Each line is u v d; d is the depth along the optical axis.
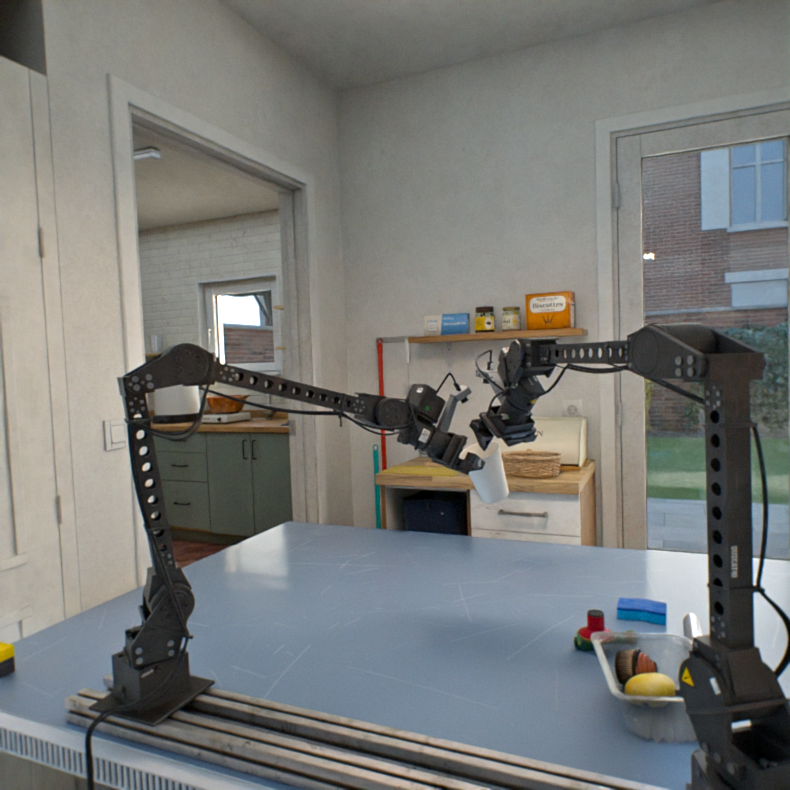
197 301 5.343
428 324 2.652
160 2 1.883
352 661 1.225
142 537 1.780
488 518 2.220
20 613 1.448
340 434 2.877
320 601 1.542
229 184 4.259
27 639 1.382
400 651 1.260
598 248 2.453
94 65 1.663
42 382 1.514
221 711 1.009
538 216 2.549
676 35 2.308
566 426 2.361
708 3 2.255
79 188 1.617
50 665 1.255
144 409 1.005
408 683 1.133
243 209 4.944
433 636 1.323
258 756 0.886
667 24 2.318
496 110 2.590
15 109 1.459
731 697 0.675
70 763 0.990
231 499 4.584
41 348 1.513
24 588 1.466
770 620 1.341
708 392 0.703
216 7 2.117
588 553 1.840
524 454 2.309
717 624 0.709
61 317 1.565
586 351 0.958
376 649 1.273
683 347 0.704
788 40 2.172
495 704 1.054
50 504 1.530
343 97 2.865
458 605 1.485
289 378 2.688
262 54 2.355
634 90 2.377
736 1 2.226
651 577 1.624
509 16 2.293
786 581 1.562
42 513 1.510
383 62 2.609
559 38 2.465
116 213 1.720
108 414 1.692
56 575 1.543
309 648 1.288
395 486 2.381
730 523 0.687
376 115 2.805
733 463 0.686
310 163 2.663
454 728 0.990
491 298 2.649
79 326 1.612
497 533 2.211
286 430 4.329
